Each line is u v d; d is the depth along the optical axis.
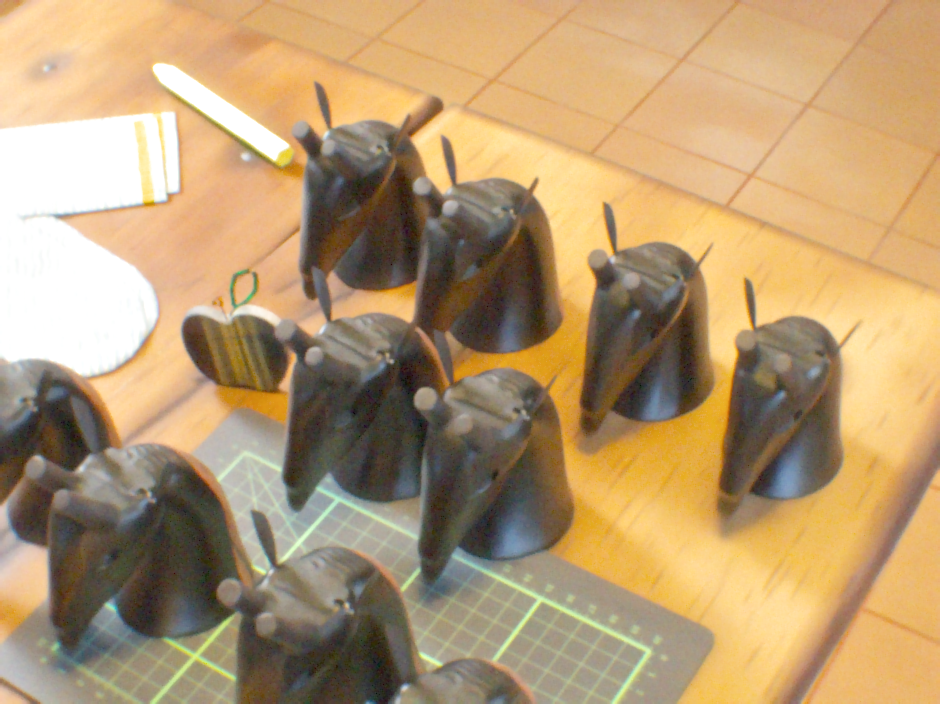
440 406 0.618
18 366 0.652
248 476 0.720
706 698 0.643
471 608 0.670
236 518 0.702
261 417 0.746
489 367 0.778
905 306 0.816
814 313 0.811
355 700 0.614
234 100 0.930
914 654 1.618
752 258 0.840
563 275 0.827
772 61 2.389
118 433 0.741
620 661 0.652
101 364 0.768
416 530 0.700
